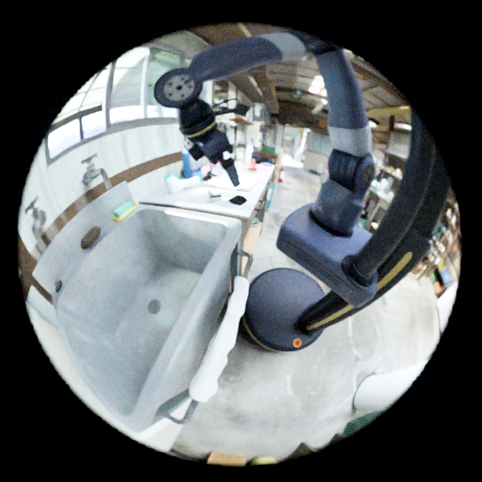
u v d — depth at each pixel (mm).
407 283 862
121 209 365
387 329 566
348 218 252
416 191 50
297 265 1235
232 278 537
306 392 420
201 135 165
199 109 117
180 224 414
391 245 115
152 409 52
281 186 2901
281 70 864
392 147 696
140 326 373
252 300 733
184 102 99
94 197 273
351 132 129
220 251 275
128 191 417
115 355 185
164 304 462
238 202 423
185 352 200
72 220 194
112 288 338
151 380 89
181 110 109
